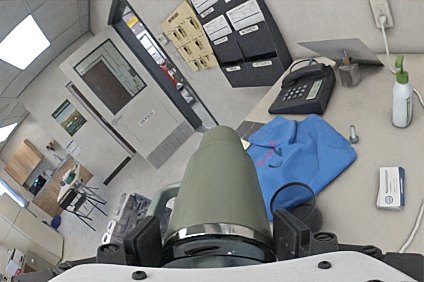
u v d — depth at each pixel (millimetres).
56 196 4268
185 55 1600
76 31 2640
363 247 57
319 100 510
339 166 370
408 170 272
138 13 1564
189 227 105
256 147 601
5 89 1856
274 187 449
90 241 2526
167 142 2987
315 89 552
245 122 746
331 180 382
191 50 1480
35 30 1510
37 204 3939
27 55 1799
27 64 1997
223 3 887
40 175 4320
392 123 363
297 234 78
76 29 2566
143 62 2598
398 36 450
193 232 100
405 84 285
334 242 63
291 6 701
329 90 558
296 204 381
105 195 3449
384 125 377
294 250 77
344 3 529
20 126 3880
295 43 843
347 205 321
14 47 1357
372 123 405
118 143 3827
